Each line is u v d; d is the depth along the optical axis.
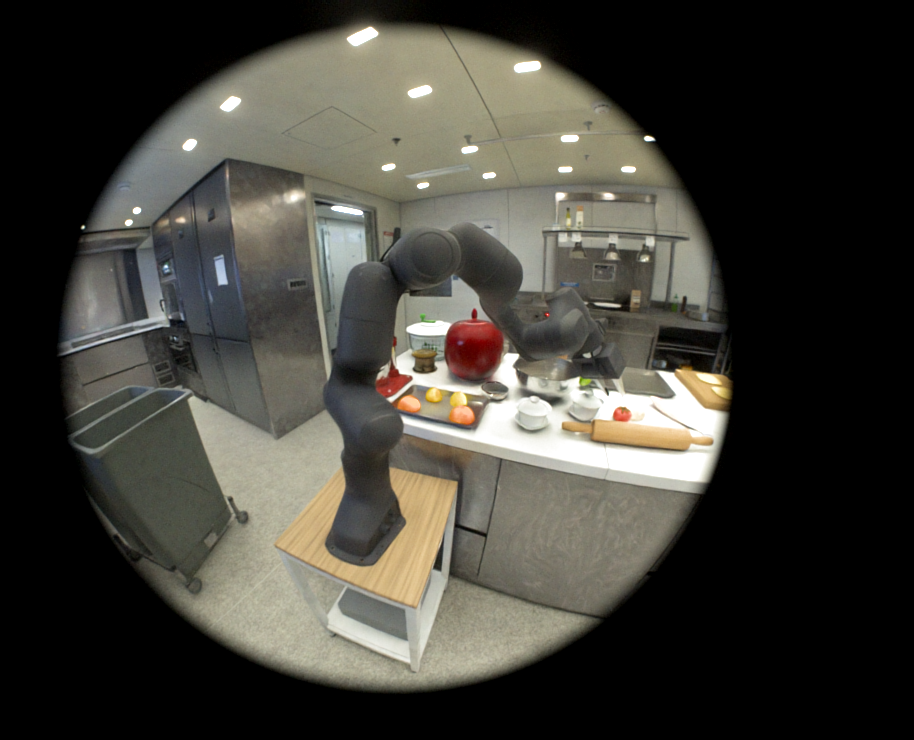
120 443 0.698
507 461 0.703
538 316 2.397
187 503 0.964
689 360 1.986
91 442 0.725
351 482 0.572
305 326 2.289
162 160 1.194
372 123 1.293
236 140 1.235
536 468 0.663
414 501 0.705
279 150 1.487
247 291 1.771
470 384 1.037
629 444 0.582
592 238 2.380
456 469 0.802
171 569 0.806
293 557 0.559
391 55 0.739
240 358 2.029
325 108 1.087
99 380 2.409
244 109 0.958
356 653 0.733
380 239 3.081
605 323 0.629
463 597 0.935
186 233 1.983
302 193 2.028
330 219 3.829
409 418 0.832
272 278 1.935
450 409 0.865
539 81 0.835
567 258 2.557
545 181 2.302
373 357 0.486
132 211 1.843
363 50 0.700
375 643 0.684
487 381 1.052
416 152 1.746
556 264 2.631
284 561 0.596
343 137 1.433
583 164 1.733
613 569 0.612
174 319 2.870
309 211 2.128
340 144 1.528
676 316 1.817
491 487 0.756
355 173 2.123
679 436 0.510
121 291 2.944
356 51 0.703
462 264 0.452
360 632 0.722
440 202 3.069
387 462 0.587
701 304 1.950
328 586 1.012
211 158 1.373
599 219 2.280
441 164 1.999
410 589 0.469
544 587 0.770
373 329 0.472
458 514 0.860
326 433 2.221
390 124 1.317
